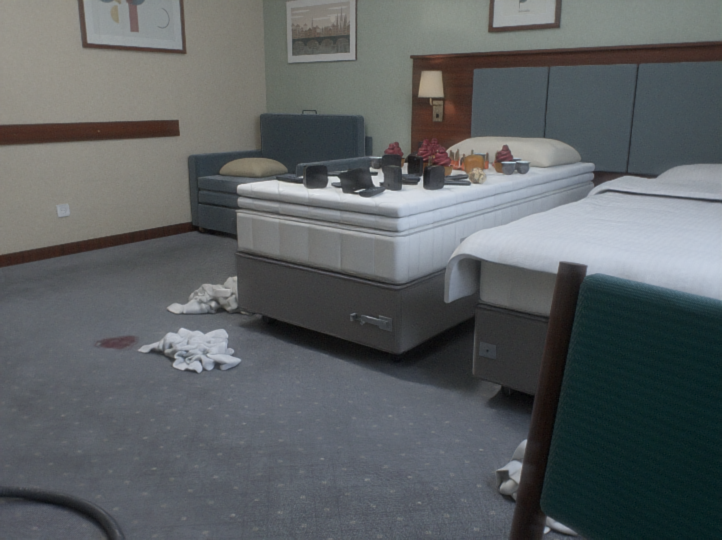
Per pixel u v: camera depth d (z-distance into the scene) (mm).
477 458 1878
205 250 4443
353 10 4699
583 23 3738
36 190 4086
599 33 3694
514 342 2075
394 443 1959
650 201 2742
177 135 4817
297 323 2702
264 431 2029
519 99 4017
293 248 2633
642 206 2647
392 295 2351
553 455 658
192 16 4773
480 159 3088
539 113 3955
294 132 5040
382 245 2341
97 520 1583
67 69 4118
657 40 3515
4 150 3900
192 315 3113
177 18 4665
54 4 3992
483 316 2128
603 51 3676
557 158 3502
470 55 4155
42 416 2123
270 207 2686
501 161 3231
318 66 5035
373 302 2415
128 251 4411
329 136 4826
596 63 3712
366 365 2532
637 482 590
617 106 3664
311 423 2079
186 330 2739
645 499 584
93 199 4395
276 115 5132
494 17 4054
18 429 2040
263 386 2346
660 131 3549
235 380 2396
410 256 2350
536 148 3499
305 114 4958
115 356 2617
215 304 3127
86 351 2669
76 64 4158
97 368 2501
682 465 559
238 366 2521
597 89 3714
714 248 1899
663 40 3497
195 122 4942
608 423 611
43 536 1542
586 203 2689
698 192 2769
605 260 1804
